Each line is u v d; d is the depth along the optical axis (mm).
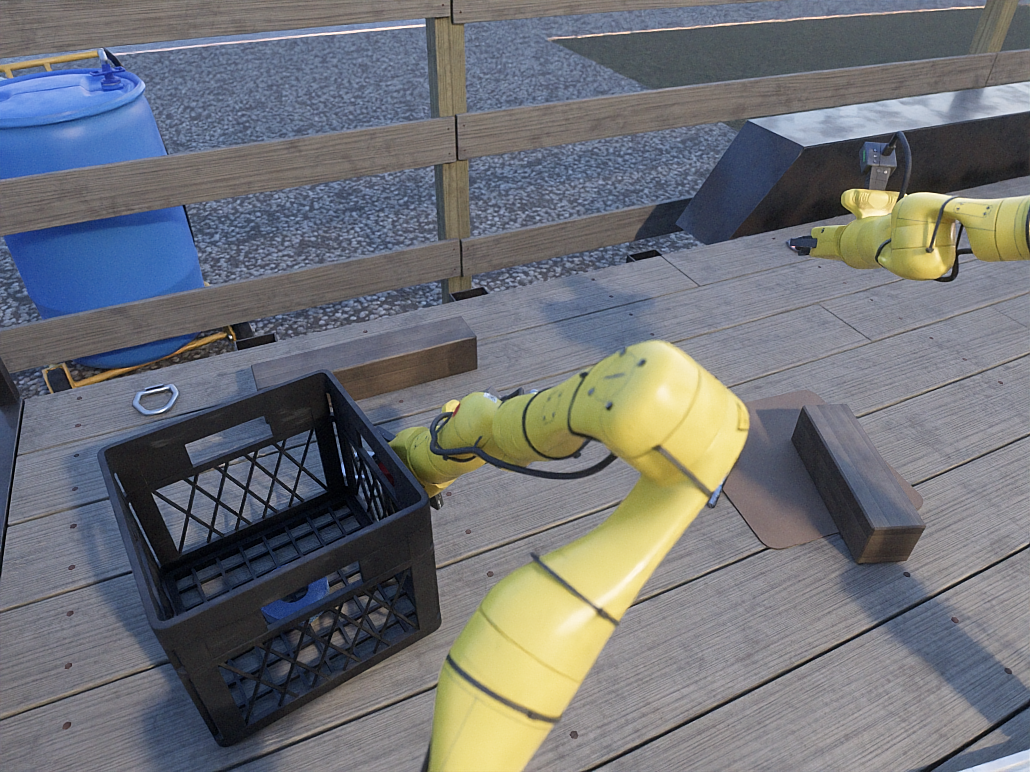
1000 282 1864
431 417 1401
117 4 1571
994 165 2462
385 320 1675
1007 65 2954
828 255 1048
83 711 919
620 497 1238
